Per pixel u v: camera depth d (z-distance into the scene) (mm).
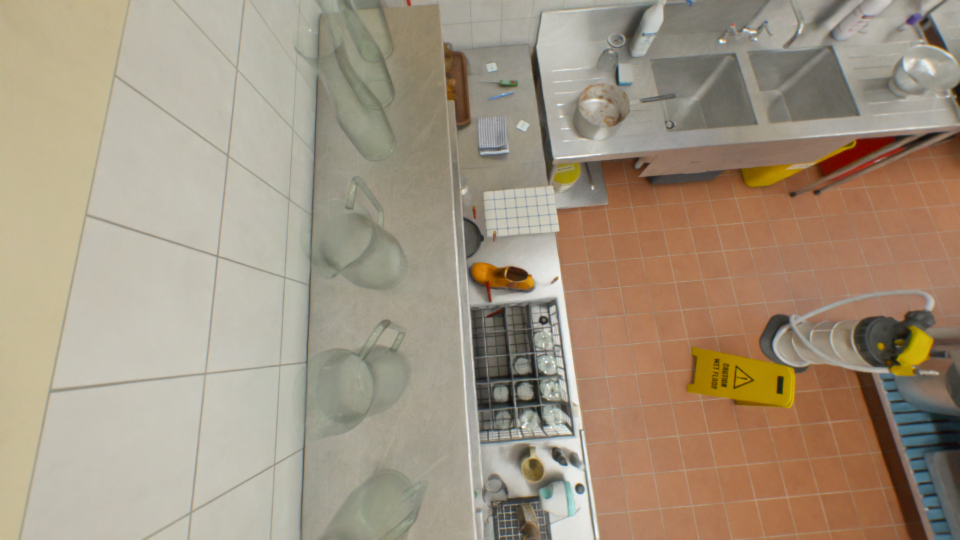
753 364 1863
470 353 962
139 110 356
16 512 241
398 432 603
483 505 1294
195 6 443
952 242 2435
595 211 2524
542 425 1222
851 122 1660
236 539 435
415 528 568
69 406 276
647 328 2320
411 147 737
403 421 607
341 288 666
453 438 600
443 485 583
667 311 2345
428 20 817
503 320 1449
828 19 1787
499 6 1579
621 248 2455
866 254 2422
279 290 572
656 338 2304
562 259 2441
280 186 601
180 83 410
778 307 2342
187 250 399
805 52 1805
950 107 1673
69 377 277
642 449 2145
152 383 345
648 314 2342
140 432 329
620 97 1617
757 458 2125
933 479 1881
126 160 338
